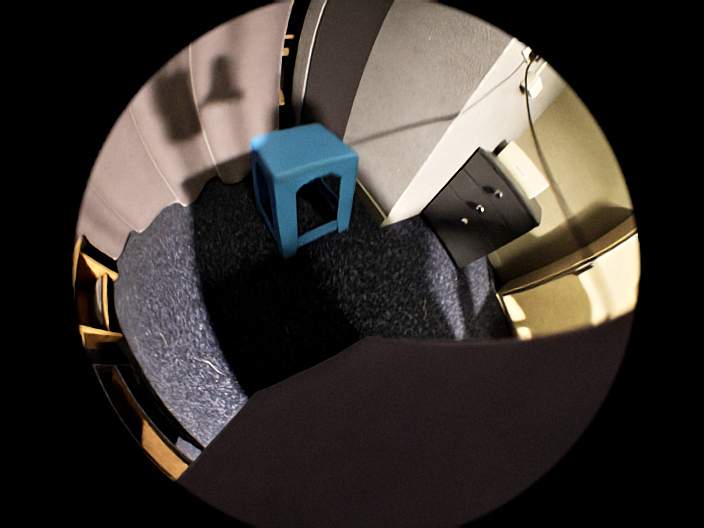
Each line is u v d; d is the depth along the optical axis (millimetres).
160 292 451
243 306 574
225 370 462
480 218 631
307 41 194
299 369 551
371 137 605
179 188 474
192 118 301
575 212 353
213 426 329
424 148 445
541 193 523
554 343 71
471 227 693
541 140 351
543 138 331
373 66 339
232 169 621
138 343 303
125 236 365
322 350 599
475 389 107
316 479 65
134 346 281
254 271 632
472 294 881
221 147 477
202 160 541
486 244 655
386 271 782
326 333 626
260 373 504
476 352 160
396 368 252
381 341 462
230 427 189
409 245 869
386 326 693
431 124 370
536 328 651
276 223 499
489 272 998
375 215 841
